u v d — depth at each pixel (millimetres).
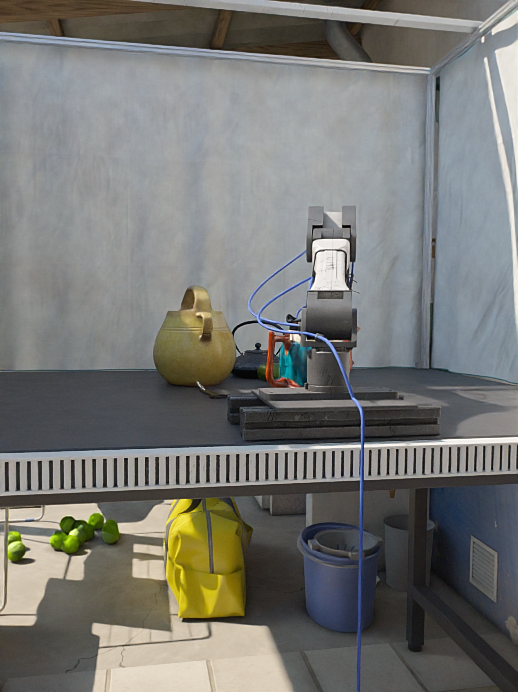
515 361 1551
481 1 2243
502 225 1634
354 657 1970
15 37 1713
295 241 1924
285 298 1933
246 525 2659
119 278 1838
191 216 1869
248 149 1878
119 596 2382
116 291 1838
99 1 2501
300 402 868
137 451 777
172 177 1847
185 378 1430
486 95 1683
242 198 1883
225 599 2189
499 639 2086
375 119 1937
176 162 1850
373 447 816
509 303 1600
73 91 1772
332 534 2285
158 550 2847
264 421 832
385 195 1962
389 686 1817
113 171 1814
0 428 908
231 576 2191
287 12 1581
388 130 1954
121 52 1799
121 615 2232
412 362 2006
